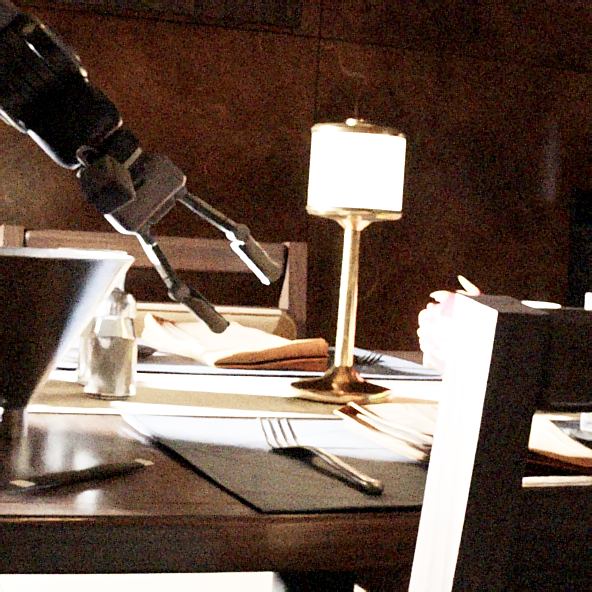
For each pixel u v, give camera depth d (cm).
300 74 217.5
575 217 232.4
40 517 66.4
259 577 158.1
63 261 81.7
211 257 176.6
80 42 206.8
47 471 77.5
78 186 208.1
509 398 53.7
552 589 59.8
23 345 84.7
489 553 55.0
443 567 55.5
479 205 228.4
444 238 226.8
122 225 87.5
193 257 175.9
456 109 226.1
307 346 137.3
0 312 83.2
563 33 231.4
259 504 71.0
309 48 217.7
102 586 150.1
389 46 221.8
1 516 65.8
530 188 231.2
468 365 54.6
